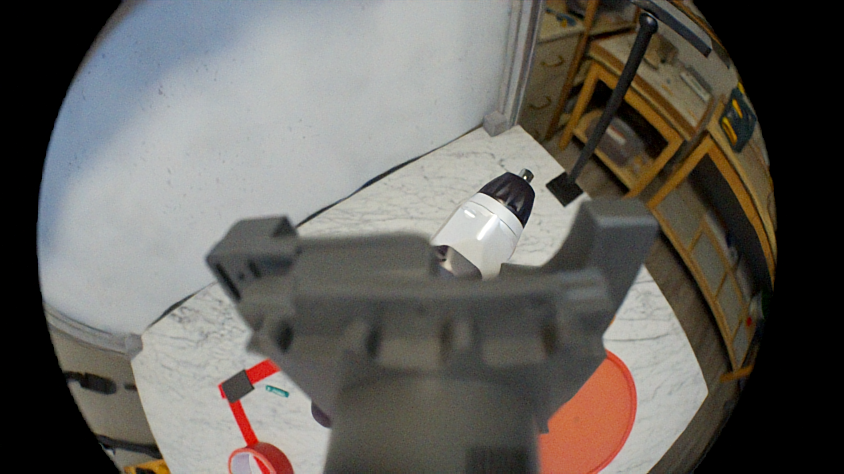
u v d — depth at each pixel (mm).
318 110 380
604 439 244
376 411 55
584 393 274
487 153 587
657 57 832
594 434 250
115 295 376
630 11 1047
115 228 289
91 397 524
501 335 54
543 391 60
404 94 444
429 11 328
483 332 54
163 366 462
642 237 57
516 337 54
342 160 490
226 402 430
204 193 372
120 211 281
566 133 1533
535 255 491
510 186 178
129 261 352
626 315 426
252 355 465
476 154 588
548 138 1671
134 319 452
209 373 454
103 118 183
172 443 387
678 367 363
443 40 381
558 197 520
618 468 310
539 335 54
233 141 340
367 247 61
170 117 252
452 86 473
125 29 127
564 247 76
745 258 952
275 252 62
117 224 288
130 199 285
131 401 803
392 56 372
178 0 154
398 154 568
